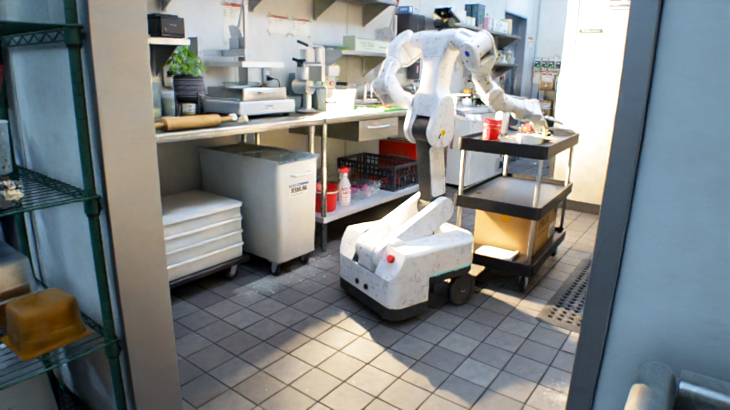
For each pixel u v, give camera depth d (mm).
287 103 2978
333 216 3247
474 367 2020
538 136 2648
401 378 1939
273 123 2626
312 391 1844
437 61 2328
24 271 1210
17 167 1338
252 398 1792
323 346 2154
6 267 1174
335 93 3591
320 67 3076
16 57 1268
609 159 434
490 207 2651
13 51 1275
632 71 408
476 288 2787
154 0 2731
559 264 3154
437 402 1797
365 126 3326
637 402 370
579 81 4179
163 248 1204
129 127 1076
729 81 372
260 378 1912
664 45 394
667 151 409
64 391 1549
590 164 4263
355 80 4360
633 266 445
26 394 1242
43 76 1175
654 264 433
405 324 2362
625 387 470
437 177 2500
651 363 420
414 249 2303
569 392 502
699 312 418
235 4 3181
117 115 1049
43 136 1248
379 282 2317
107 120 1033
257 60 3424
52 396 1314
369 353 2109
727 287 400
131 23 1034
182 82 2332
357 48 3898
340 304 2548
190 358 2026
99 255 1093
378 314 2454
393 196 3819
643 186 427
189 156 3120
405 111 3682
